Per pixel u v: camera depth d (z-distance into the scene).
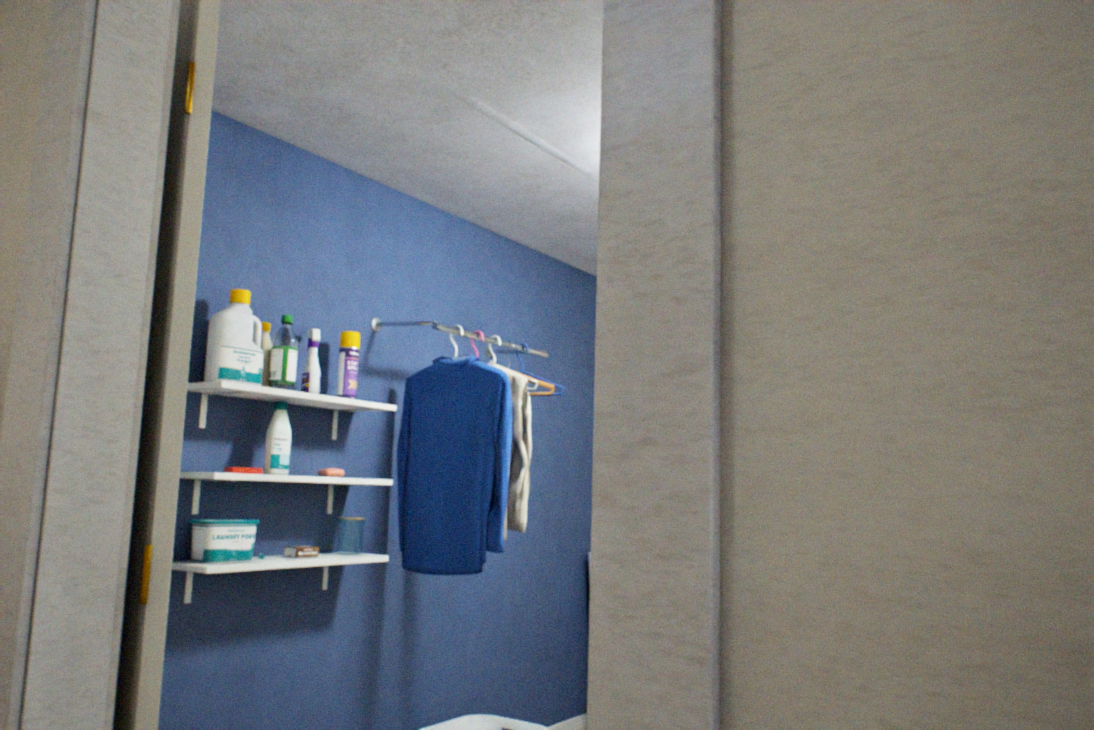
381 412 3.226
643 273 0.753
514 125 2.728
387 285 3.287
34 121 1.430
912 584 0.621
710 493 0.694
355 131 2.815
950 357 0.627
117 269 1.367
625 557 0.727
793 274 0.699
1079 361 0.583
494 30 2.170
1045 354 0.595
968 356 0.621
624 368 0.751
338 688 2.987
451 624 3.493
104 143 1.360
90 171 1.339
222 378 2.510
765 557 0.681
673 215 0.744
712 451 0.699
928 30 0.666
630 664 0.712
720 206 0.738
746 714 0.673
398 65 2.365
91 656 1.303
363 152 2.990
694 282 0.725
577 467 4.348
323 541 2.965
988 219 0.625
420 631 3.341
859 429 0.655
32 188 1.367
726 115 0.749
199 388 2.483
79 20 1.355
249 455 2.733
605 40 0.807
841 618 0.644
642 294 0.750
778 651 0.666
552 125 2.722
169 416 1.423
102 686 1.314
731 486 0.704
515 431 3.085
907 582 0.623
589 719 0.725
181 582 2.517
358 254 3.170
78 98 1.334
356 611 3.073
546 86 2.461
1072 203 0.598
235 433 2.695
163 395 1.425
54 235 1.310
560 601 4.159
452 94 2.528
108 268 1.355
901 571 0.626
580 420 4.395
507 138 2.833
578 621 4.283
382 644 3.170
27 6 1.499
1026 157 0.617
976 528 0.604
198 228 1.480
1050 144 0.610
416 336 3.407
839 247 0.681
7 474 1.294
